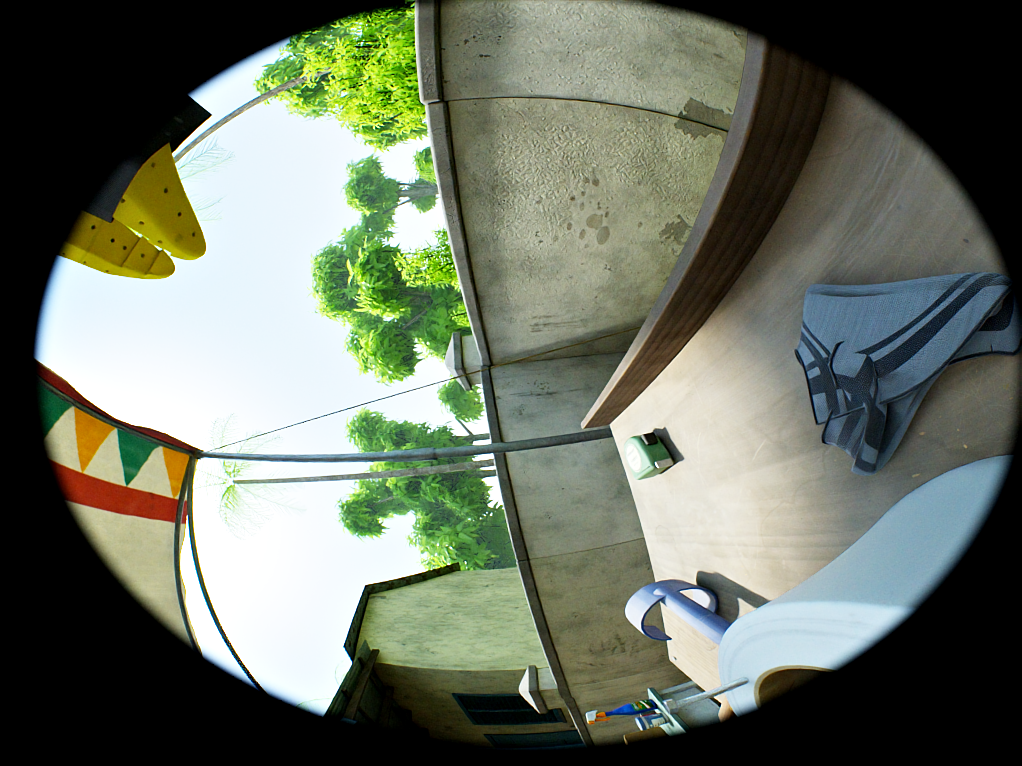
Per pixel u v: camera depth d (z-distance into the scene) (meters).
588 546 1.082
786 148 0.058
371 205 11.307
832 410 0.087
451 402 15.469
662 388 0.307
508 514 1.173
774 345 0.146
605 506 1.212
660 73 0.255
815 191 0.071
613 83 0.319
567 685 0.458
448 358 1.801
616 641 0.690
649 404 0.344
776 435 0.149
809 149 0.053
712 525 0.211
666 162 0.601
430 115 0.386
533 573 0.991
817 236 0.087
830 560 0.072
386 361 10.791
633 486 0.419
